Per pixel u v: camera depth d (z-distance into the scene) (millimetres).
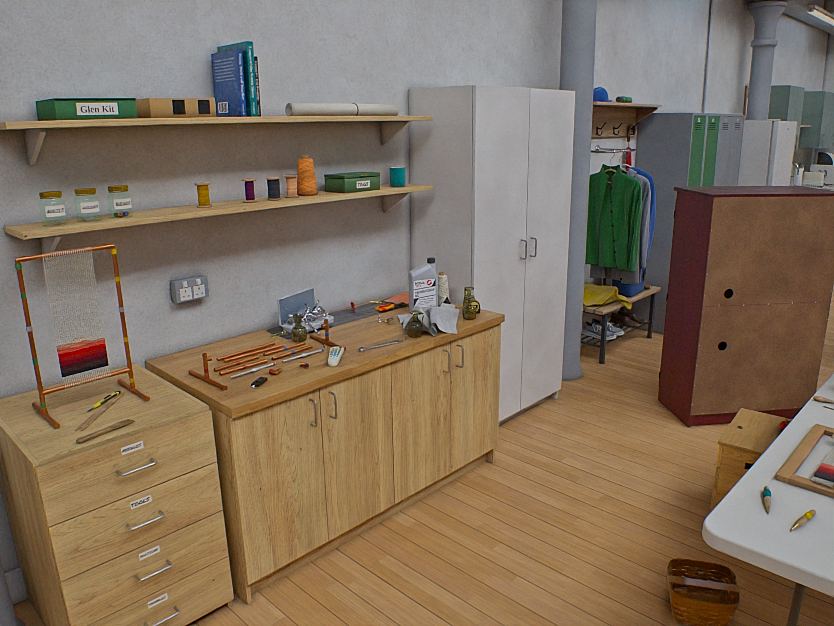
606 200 4517
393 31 3233
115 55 2319
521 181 3465
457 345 2978
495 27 3775
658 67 5318
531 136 3457
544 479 3251
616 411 4002
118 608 2046
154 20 2394
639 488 3147
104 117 2125
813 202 3452
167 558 2146
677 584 2428
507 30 3857
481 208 3265
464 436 3157
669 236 5228
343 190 2960
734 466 2659
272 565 2430
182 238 2641
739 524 1611
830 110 8364
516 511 2984
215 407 2238
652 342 5246
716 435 3661
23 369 2290
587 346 5180
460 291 3407
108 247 2141
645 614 2321
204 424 2159
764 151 5927
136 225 2495
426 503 3062
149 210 2484
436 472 3050
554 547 2719
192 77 2543
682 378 3813
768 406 3771
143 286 2560
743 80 6765
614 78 4840
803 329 3654
